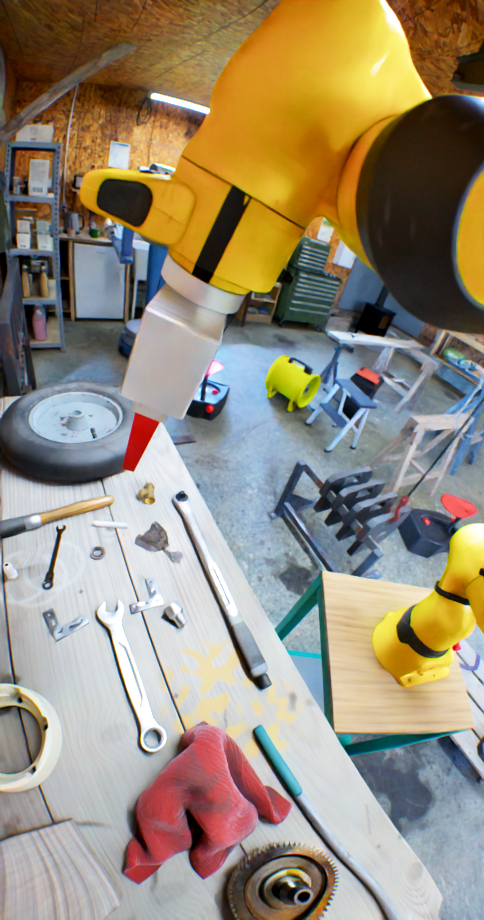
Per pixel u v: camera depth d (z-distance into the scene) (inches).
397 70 4.12
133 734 16.54
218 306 8.06
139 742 16.31
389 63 3.90
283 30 3.52
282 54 3.89
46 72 67.91
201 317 7.52
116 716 17.00
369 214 4.28
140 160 122.59
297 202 6.16
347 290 231.93
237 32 42.09
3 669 16.86
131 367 7.55
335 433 117.82
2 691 14.75
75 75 52.26
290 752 17.73
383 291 220.14
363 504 58.00
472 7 22.91
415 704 25.12
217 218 6.05
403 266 4.41
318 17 3.20
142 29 42.63
